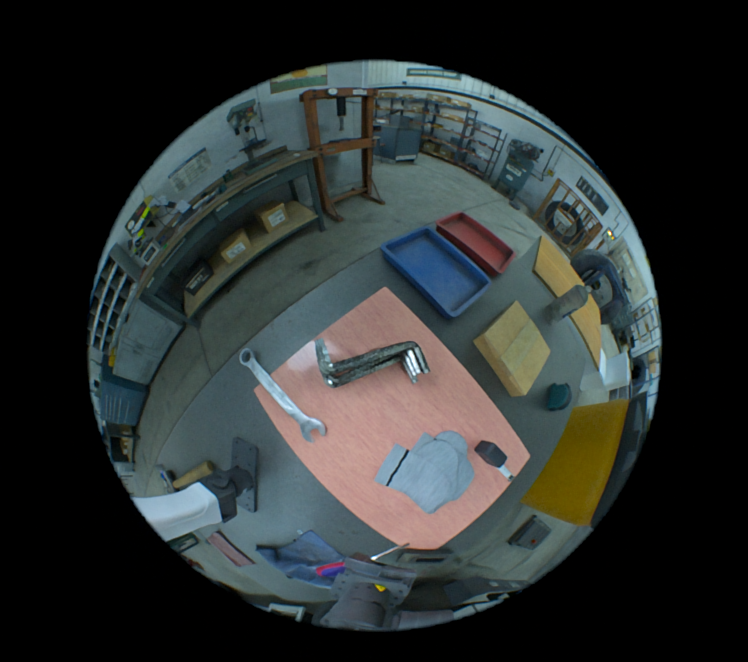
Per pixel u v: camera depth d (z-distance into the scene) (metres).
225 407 0.315
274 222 1.281
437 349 0.367
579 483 0.270
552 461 0.600
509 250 0.446
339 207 1.762
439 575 0.590
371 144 1.070
